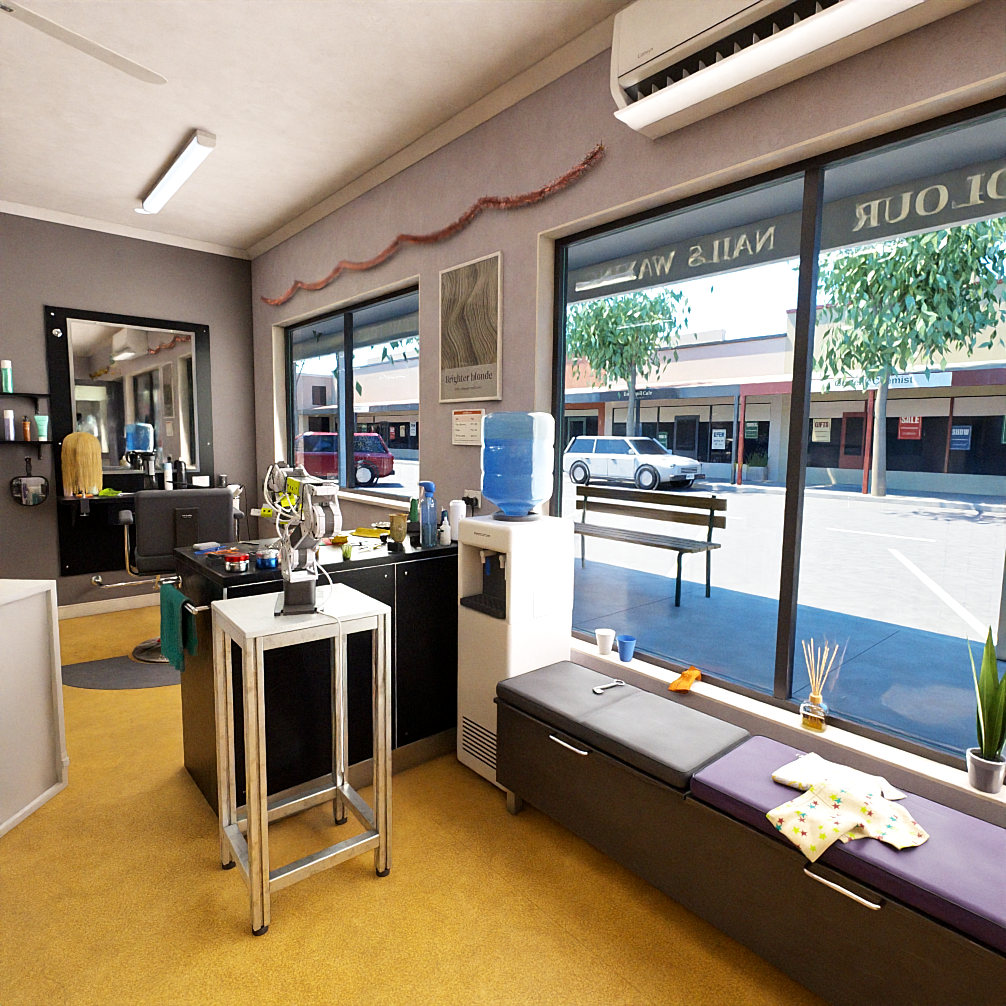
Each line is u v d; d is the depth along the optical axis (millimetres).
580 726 1785
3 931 1578
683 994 1426
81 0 2019
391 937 1576
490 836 1980
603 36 2116
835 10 1379
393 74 2408
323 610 1659
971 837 1284
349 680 2165
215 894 1714
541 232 2428
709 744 1671
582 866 1847
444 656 2435
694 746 1656
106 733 2620
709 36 1626
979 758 1477
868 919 1231
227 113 2719
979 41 1374
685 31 1670
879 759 1611
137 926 1600
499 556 2214
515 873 1813
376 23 2111
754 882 1413
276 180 3430
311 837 1963
